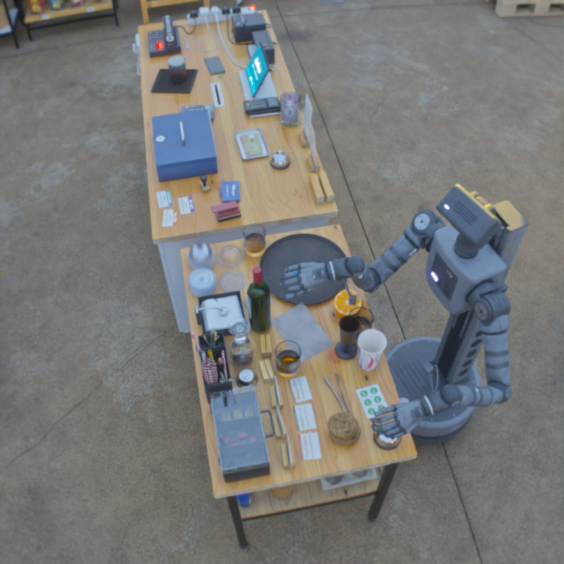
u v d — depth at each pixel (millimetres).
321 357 2085
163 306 3142
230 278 2286
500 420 2758
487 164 3806
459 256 1930
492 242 1980
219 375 1991
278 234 2418
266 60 2855
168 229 2433
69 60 4534
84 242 3403
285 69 3103
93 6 4583
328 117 4070
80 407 2791
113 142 3922
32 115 4119
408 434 1915
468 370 2572
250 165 2658
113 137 3953
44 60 4548
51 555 2371
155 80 3035
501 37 4758
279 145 2738
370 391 2005
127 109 4134
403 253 2103
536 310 3131
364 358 1989
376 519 2490
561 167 3805
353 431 1849
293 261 2329
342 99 4193
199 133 2643
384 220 3506
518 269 3295
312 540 2438
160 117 2714
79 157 3838
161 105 2922
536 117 4116
